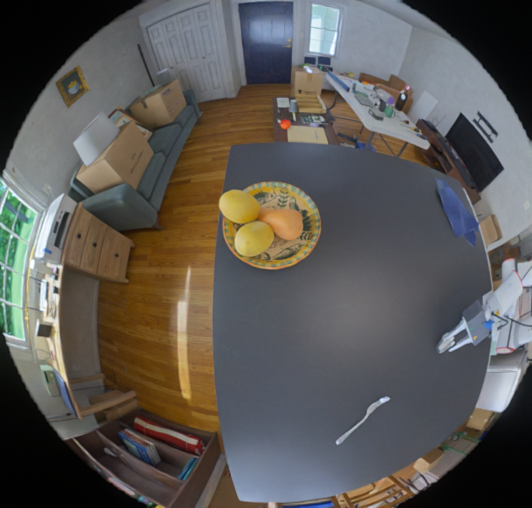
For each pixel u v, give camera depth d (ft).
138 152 3.105
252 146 1.750
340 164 1.650
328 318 1.184
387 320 1.151
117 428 1.383
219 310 1.216
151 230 4.533
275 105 4.310
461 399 0.632
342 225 1.415
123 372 3.106
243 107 6.640
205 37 3.137
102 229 2.913
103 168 2.253
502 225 2.126
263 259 1.229
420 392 0.870
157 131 4.270
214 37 3.266
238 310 1.216
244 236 1.057
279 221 1.124
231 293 1.256
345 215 1.446
